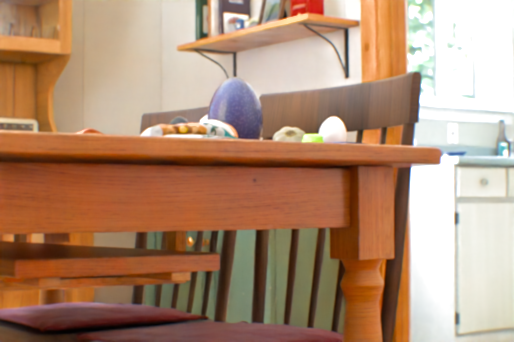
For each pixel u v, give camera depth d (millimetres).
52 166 1228
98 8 4401
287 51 3841
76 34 4340
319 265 1869
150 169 1303
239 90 1692
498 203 5061
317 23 3463
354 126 1850
